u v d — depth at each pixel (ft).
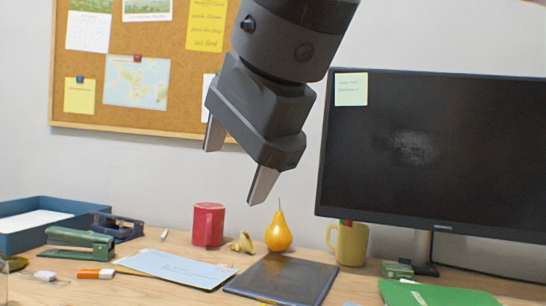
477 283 2.756
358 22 3.133
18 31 3.789
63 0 3.617
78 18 3.593
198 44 3.369
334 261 2.967
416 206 2.400
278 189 3.350
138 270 2.379
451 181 2.350
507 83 2.256
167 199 3.570
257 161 1.080
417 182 2.390
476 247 3.052
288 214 3.345
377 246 3.207
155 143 3.561
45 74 3.756
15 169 3.891
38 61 3.763
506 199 2.294
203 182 3.488
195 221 3.040
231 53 1.095
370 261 3.046
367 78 2.414
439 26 3.011
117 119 3.575
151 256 2.634
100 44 3.563
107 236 2.583
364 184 2.457
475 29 2.961
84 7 3.574
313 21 0.872
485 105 2.287
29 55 3.780
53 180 3.808
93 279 2.245
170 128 3.473
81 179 3.743
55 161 3.790
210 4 3.325
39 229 2.683
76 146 3.733
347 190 2.481
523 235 2.288
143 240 3.071
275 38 0.901
